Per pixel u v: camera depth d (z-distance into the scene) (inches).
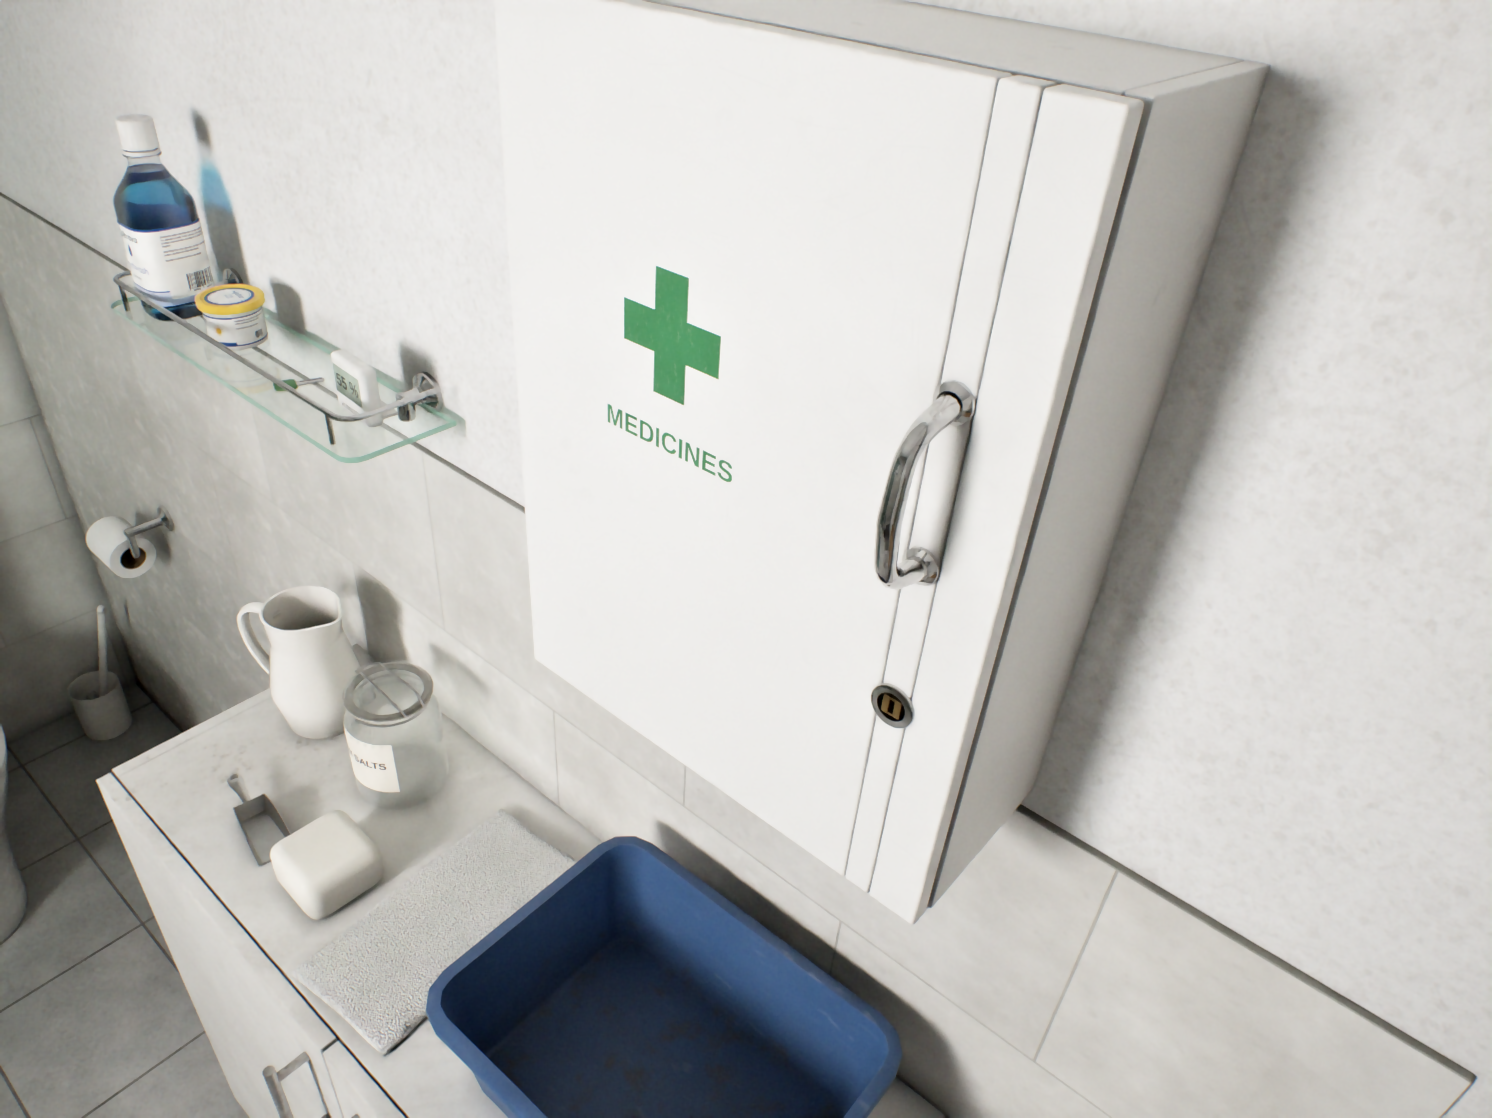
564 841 47.39
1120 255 16.35
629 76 19.99
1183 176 17.10
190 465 64.02
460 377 40.02
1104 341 17.50
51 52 53.48
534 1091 37.73
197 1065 70.25
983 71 15.64
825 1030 37.33
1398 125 17.41
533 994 39.95
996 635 20.02
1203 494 22.37
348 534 52.31
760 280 19.92
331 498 51.89
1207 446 21.88
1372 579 20.74
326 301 44.63
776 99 18.01
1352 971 24.69
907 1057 38.28
